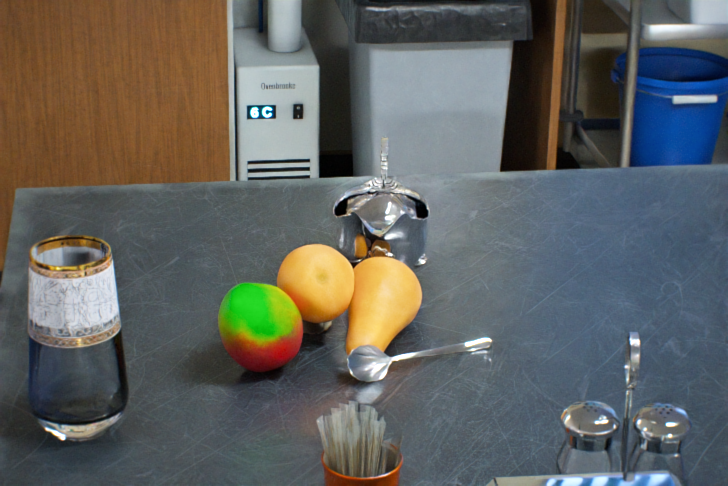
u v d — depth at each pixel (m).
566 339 1.464
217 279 1.570
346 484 1.131
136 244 1.644
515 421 1.327
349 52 3.397
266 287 1.376
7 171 3.041
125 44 2.977
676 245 1.663
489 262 1.617
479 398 1.362
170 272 1.583
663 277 1.591
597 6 3.732
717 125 3.467
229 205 1.743
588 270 1.603
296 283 1.405
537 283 1.573
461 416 1.334
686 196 1.788
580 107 3.823
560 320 1.500
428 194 1.781
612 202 1.768
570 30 3.639
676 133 3.427
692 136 3.435
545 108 3.199
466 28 3.057
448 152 3.190
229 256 1.620
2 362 1.407
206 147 3.076
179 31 2.981
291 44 3.427
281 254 1.627
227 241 1.654
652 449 1.095
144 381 1.380
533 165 3.316
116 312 1.262
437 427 1.316
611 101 3.828
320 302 1.405
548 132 3.183
